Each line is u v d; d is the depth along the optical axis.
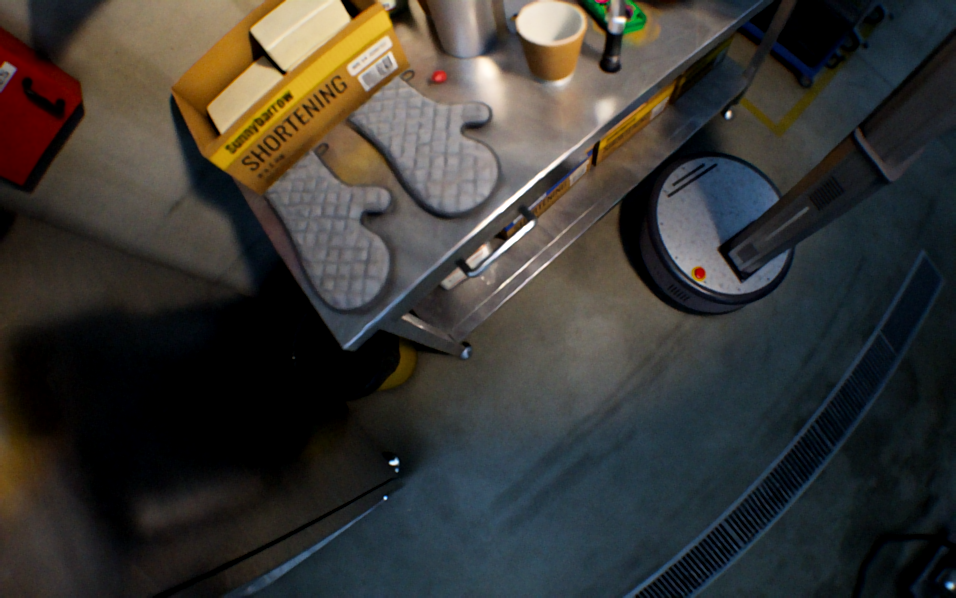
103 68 0.509
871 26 1.402
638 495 1.272
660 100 1.151
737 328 1.315
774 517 1.155
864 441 1.127
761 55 1.089
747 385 1.271
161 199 0.822
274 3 0.607
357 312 0.601
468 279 1.262
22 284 0.466
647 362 1.355
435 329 1.056
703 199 1.169
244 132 0.556
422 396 1.472
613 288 1.425
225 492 0.629
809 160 1.364
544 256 1.235
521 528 1.320
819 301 1.265
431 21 0.695
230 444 0.736
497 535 1.329
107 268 0.715
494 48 0.655
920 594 0.838
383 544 1.388
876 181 0.502
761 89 1.458
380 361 1.100
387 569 1.366
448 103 0.625
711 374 1.304
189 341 0.845
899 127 0.410
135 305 0.739
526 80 0.630
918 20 1.347
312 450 0.987
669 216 1.179
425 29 0.693
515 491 1.350
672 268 1.153
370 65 0.619
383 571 1.367
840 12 1.270
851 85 1.377
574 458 1.338
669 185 1.197
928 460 1.033
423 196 0.593
